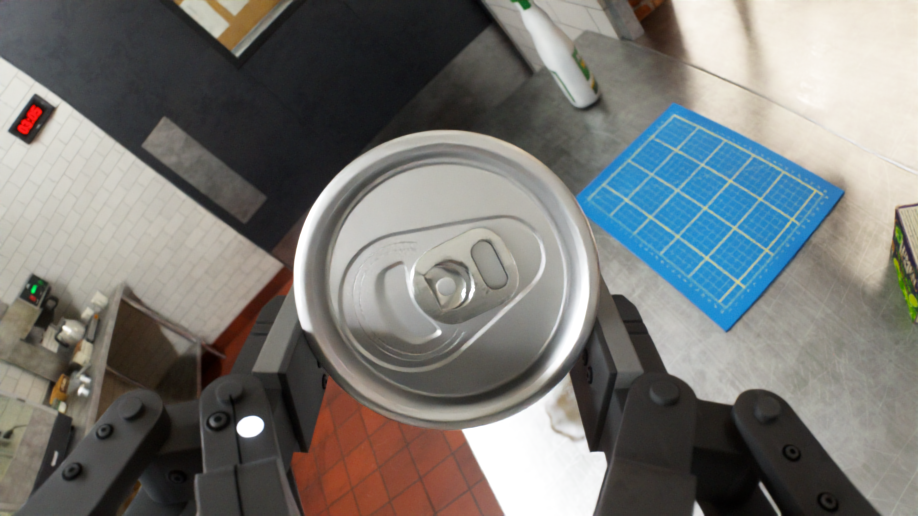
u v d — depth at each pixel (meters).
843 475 0.062
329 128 1.355
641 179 0.650
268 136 1.286
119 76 1.012
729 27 0.697
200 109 1.162
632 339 0.102
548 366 0.101
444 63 1.409
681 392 0.081
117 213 2.474
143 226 2.588
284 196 1.389
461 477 1.690
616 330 0.098
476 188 0.097
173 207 2.613
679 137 0.646
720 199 0.560
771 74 0.601
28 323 2.146
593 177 0.710
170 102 1.113
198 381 2.739
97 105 1.016
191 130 1.176
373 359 0.104
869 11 0.543
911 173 0.418
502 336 0.102
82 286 2.590
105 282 2.650
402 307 0.102
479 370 0.104
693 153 0.618
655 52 0.775
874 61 0.504
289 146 1.327
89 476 0.061
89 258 2.525
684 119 0.657
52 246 2.377
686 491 0.058
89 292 2.631
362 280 0.101
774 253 0.484
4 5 0.834
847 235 0.438
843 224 0.447
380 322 0.102
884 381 0.353
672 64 0.732
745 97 0.612
